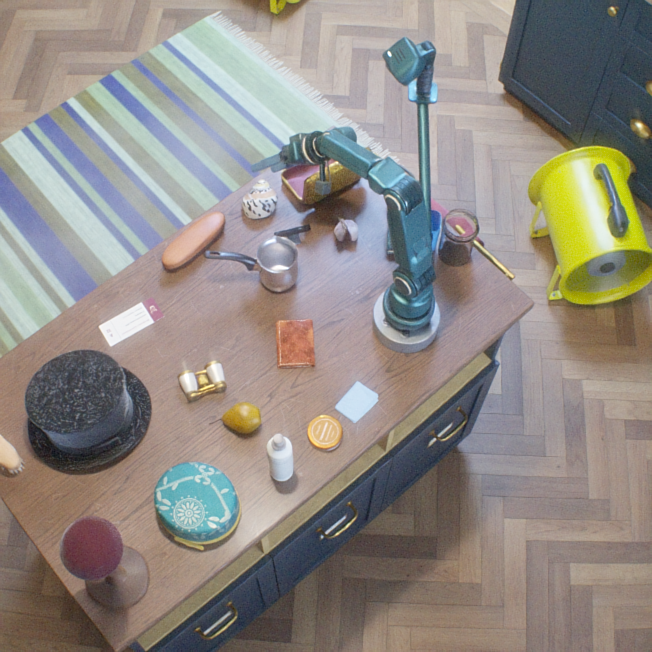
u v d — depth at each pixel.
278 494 1.821
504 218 3.251
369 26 3.732
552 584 2.608
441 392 2.273
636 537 2.675
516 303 2.041
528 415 2.878
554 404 2.897
